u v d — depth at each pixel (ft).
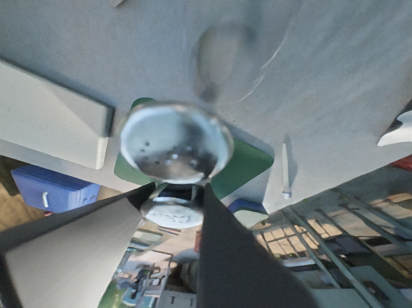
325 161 0.524
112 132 0.514
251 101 0.398
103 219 0.175
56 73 0.390
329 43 0.302
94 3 0.290
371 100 0.371
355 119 0.408
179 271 12.921
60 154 0.565
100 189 1.318
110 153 0.591
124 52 0.344
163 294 8.353
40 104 0.419
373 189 3.958
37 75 0.377
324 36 0.295
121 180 0.720
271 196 0.706
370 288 2.292
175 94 0.402
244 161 0.544
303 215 5.265
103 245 0.174
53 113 0.436
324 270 2.669
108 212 0.183
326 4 0.265
